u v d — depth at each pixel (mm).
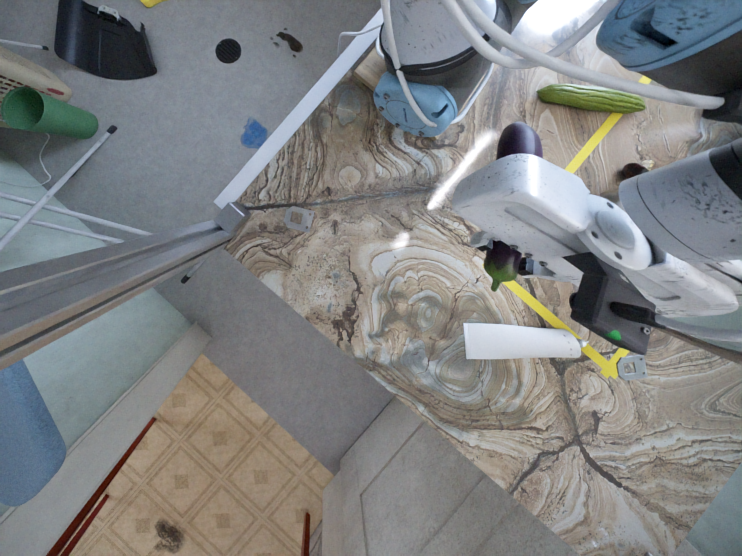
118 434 735
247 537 1238
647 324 140
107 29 1321
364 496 1025
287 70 1328
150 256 222
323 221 414
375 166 418
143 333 1054
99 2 1340
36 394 414
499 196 190
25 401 400
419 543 782
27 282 137
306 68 1328
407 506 879
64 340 840
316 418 1260
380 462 1065
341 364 1270
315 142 419
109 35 1326
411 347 407
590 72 107
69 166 1306
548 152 419
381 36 214
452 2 112
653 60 103
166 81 1324
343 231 414
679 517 398
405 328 408
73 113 1178
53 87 1226
